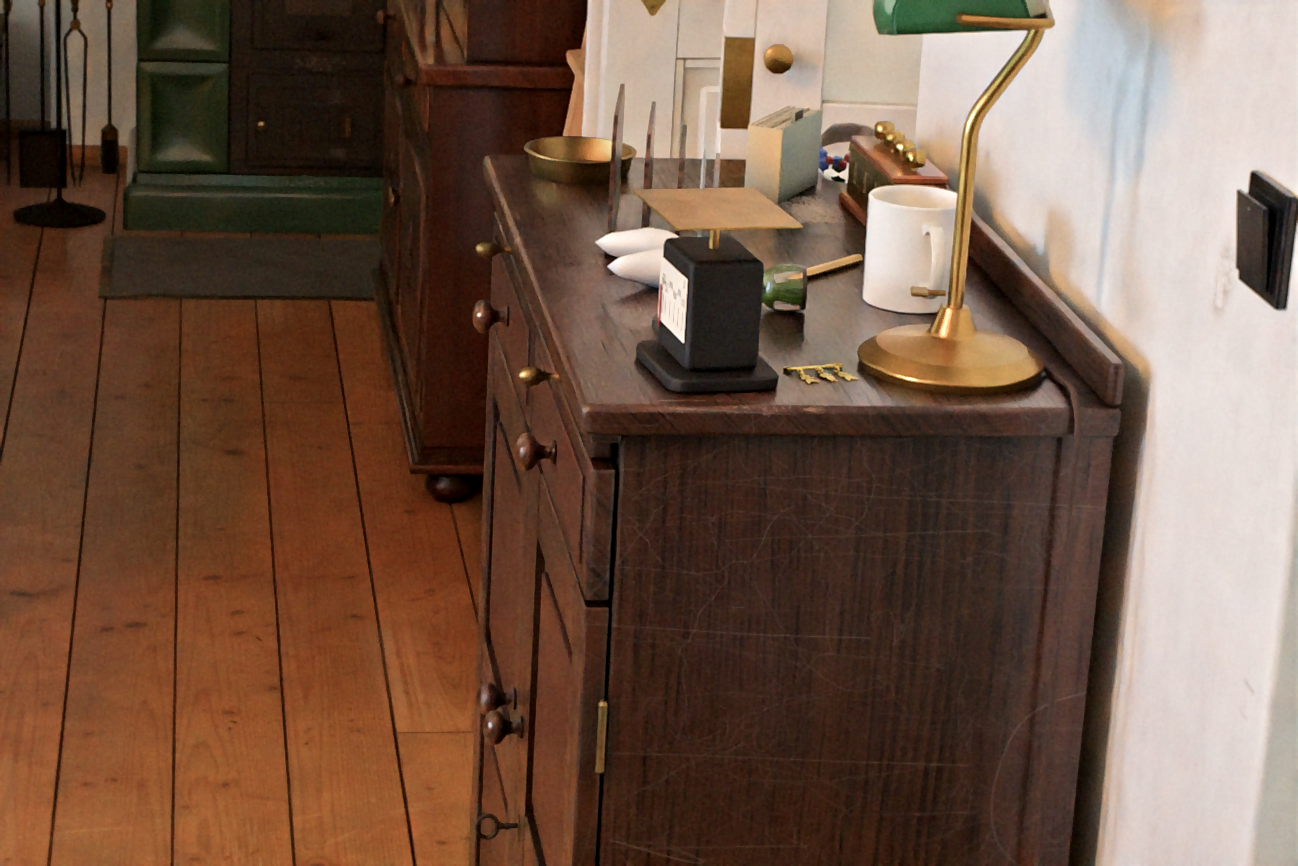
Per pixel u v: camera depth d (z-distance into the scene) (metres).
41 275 6.037
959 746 2.408
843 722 2.387
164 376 5.447
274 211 6.434
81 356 5.533
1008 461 2.336
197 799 3.789
